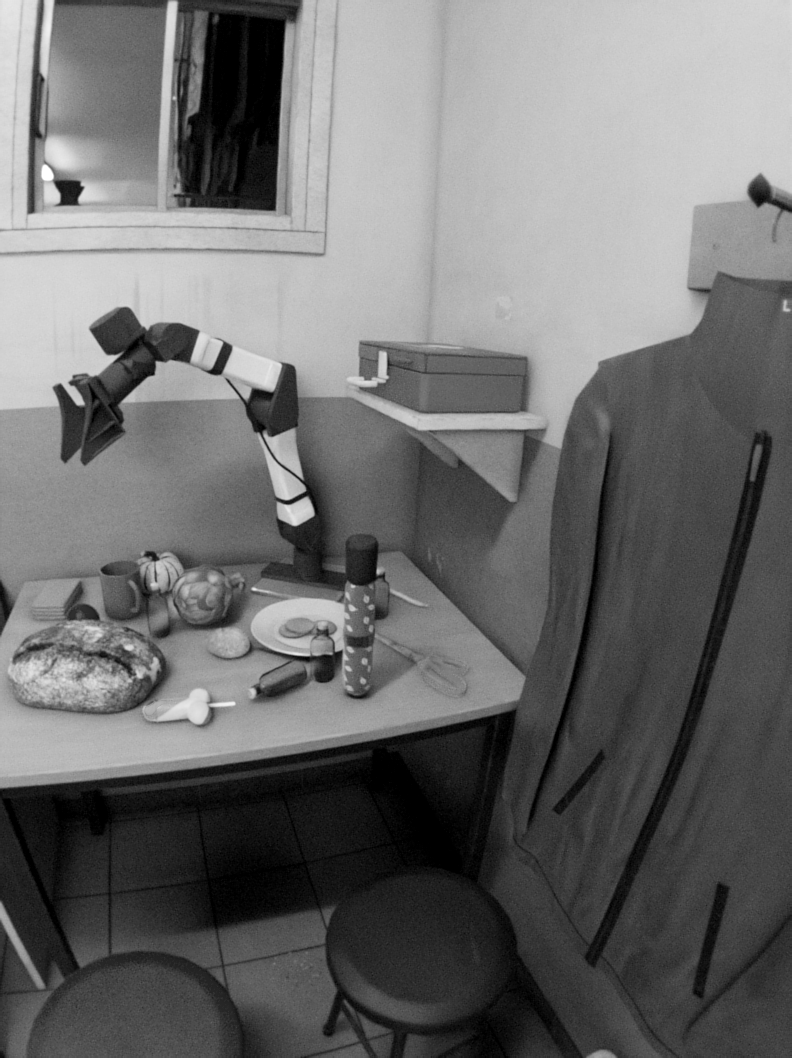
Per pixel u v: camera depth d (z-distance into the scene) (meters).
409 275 1.312
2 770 0.682
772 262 0.517
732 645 0.446
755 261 0.536
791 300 0.377
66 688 0.800
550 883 0.711
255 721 0.846
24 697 0.800
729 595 0.448
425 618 1.179
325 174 1.167
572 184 0.826
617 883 0.584
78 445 0.886
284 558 1.400
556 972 0.968
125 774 0.735
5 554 1.194
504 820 1.156
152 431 1.231
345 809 1.602
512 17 0.894
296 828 1.520
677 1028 0.474
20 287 1.043
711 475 0.467
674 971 0.480
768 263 0.521
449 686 0.960
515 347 1.029
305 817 1.562
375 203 1.232
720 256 0.578
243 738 0.807
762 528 0.419
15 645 0.969
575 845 0.665
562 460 0.676
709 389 0.459
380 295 1.305
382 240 1.265
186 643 1.036
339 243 1.236
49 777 0.697
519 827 0.746
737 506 0.440
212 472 1.306
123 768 0.731
